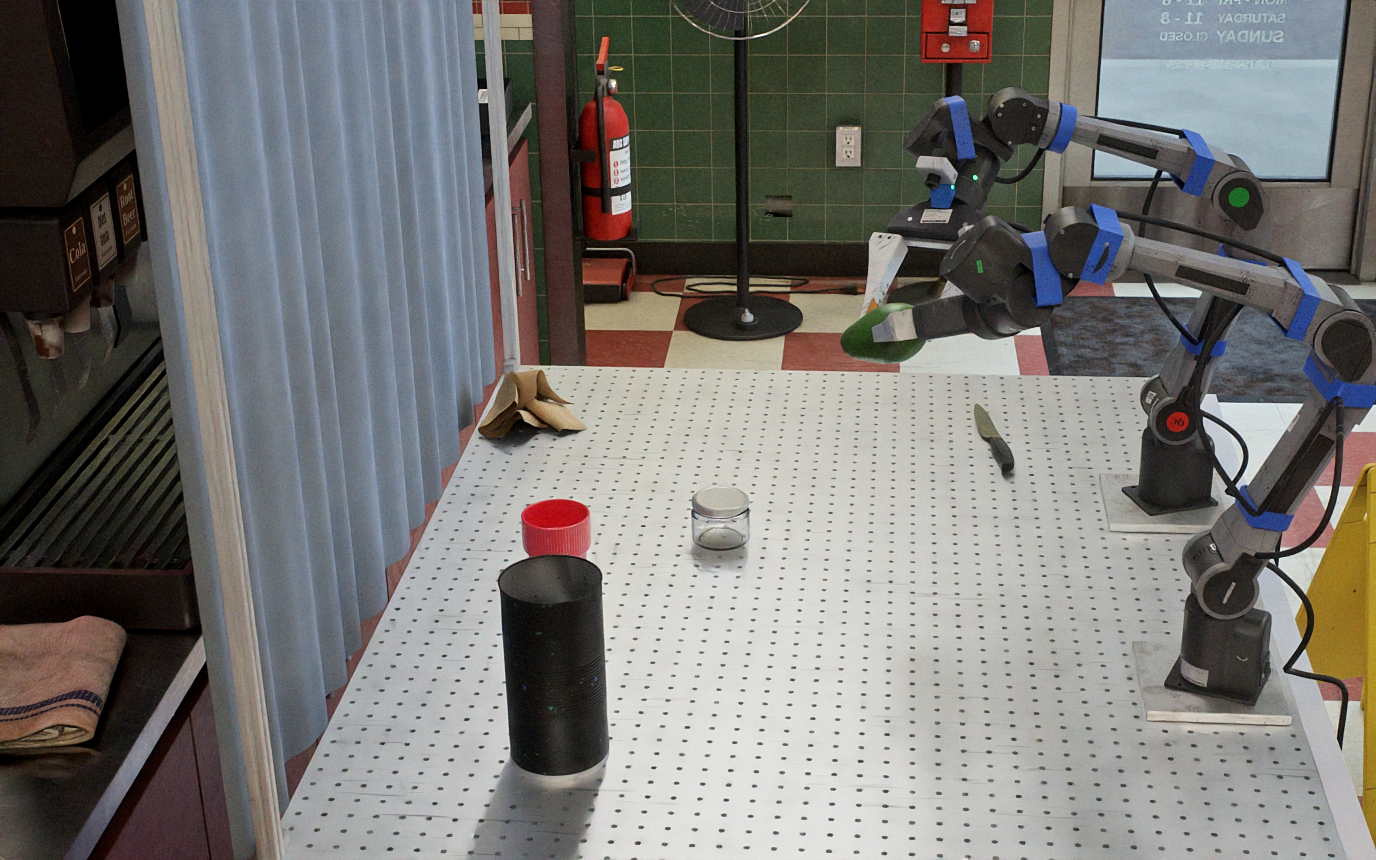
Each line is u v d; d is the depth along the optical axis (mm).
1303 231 5683
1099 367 5088
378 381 2291
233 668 1748
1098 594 2288
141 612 2136
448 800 1931
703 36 5513
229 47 1739
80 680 1994
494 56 2749
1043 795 1923
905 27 5462
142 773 2035
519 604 1885
